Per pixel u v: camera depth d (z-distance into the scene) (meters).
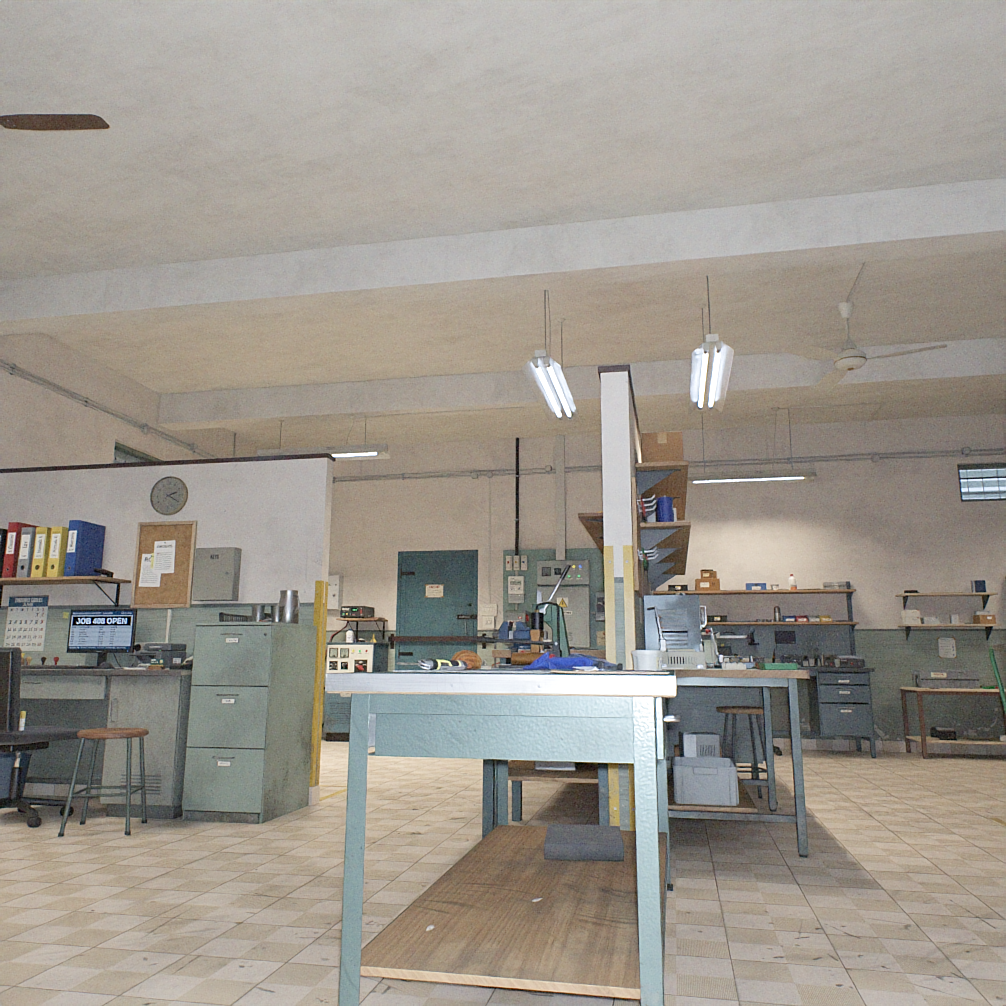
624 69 3.621
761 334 6.509
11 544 5.338
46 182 4.503
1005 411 8.456
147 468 5.562
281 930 2.620
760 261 4.700
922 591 8.366
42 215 4.835
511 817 4.546
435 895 2.299
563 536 9.170
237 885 3.145
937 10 3.296
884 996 2.131
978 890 3.145
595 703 1.763
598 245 4.807
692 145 4.146
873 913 2.839
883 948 2.491
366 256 5.108
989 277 5.545
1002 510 8.357
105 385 7.255
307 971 2.275
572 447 9.393
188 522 5.397
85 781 5.009
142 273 5.425
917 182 4.460
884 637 8.357
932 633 8.275
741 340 6.631
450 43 3.474
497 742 1.827
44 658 5.343
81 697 4.649
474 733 1.841
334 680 1.845
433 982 2.200
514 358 7.044
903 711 8.152
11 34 3.448
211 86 3.743
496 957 1.819
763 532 8.789
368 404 7.562
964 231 4.395
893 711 8.214
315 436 9.511
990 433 8.516
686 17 3.331
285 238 5.073
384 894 3.028
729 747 5.507
